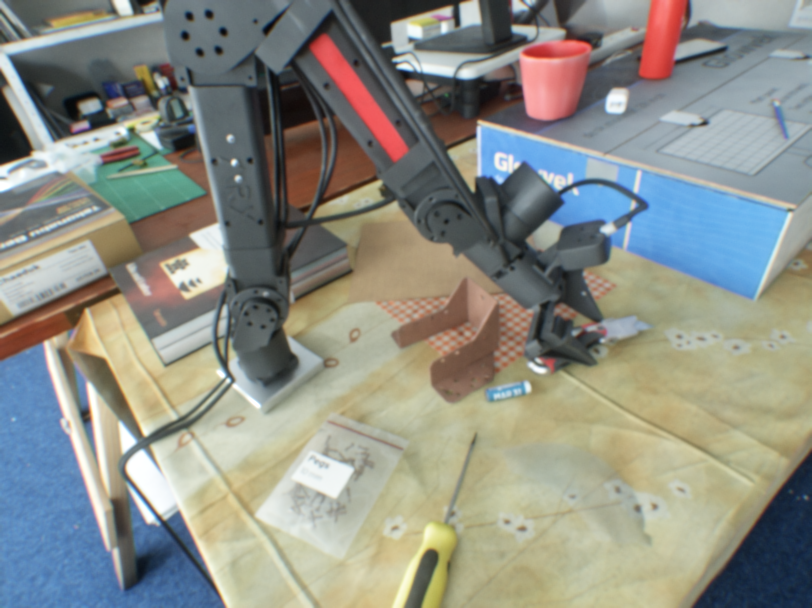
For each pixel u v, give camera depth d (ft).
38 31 7.106
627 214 1.585
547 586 1.350
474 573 1.396
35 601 3.893
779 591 3.434
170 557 4.060
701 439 1.641
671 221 2.228
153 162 3.942
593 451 1.651
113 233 2.657
